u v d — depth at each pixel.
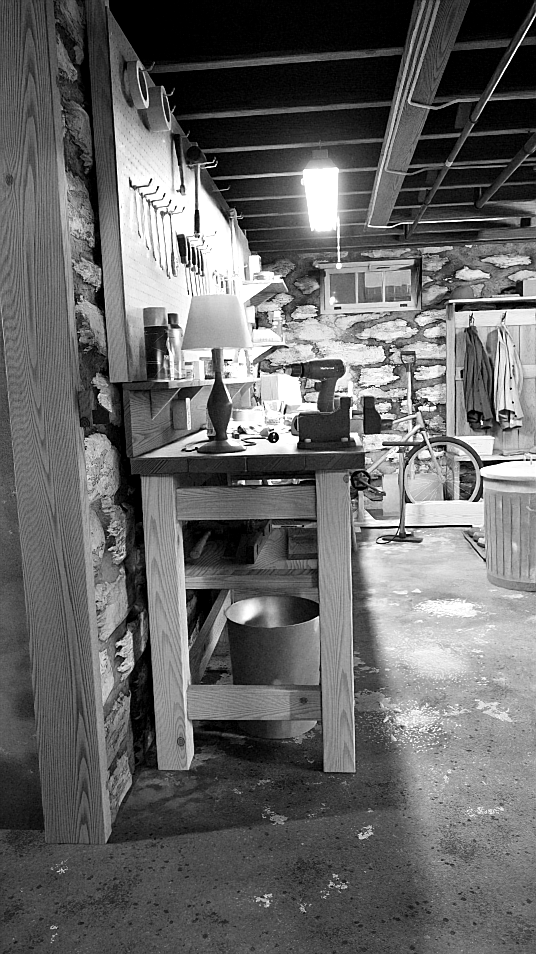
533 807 1.807
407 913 1.468
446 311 5.544
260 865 1.629
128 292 1.849
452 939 1.397
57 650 1.662
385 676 2.620
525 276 5.535
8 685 1.740
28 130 1.506
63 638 1.657
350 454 1.822
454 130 2.930
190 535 2.499
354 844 1.690
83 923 1.473
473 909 1.473
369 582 3.807
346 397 1.945
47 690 1.678
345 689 1.960
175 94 2.614
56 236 1.531
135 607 2.120
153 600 1.973
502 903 1.487
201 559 2.160
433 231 4.975
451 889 1.532
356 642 2.962
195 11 2.176
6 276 1.552
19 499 1.620
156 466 1.869
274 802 1.868
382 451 5.828
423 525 5.074
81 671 1.664
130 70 1.846
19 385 1.583
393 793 1.889
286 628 2.128
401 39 2.137
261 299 4.704
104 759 1.725
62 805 1.716
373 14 2.134
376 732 2.213
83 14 1.714
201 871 1.616
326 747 1.988
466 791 1.886
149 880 1.593
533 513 3.482
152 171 2.133
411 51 2.084
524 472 3.492
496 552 3.630
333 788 1.922
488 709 2.337
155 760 2.096
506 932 1.410
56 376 1.573
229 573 2.038
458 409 5.662
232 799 1.888
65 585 1.639
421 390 5.726
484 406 5.447
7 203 1.531
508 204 4.521
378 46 2.145
